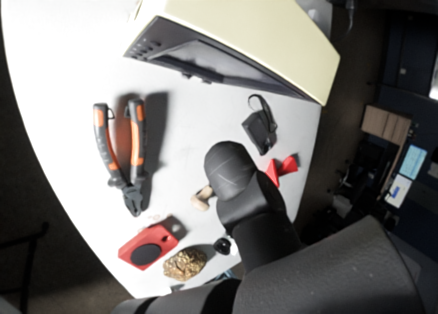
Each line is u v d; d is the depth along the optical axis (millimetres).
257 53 83
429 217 2255
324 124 1831
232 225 82
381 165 2889
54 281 750
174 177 307
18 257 569
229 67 146
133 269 334
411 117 1999
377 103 2644
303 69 107
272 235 70
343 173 3065
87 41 150
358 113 2401
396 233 2889
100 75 178
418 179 2352
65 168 192
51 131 165
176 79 239
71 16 125
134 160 231
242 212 79
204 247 444
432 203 2180
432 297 1665
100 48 163
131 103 193
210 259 486
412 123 2104
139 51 125
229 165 82
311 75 115
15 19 85
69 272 806
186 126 281
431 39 1493
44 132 159
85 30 142
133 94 213
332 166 2511
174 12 54
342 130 2224
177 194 326
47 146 167
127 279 334
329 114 1815
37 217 608
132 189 253
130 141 237
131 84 206
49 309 763
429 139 2046
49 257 698
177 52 134
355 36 1552
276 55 90
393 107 2426
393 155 2497
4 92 366
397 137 2112
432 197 2168
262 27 77
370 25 1681
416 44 1718
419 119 2107
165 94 239
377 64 2262
